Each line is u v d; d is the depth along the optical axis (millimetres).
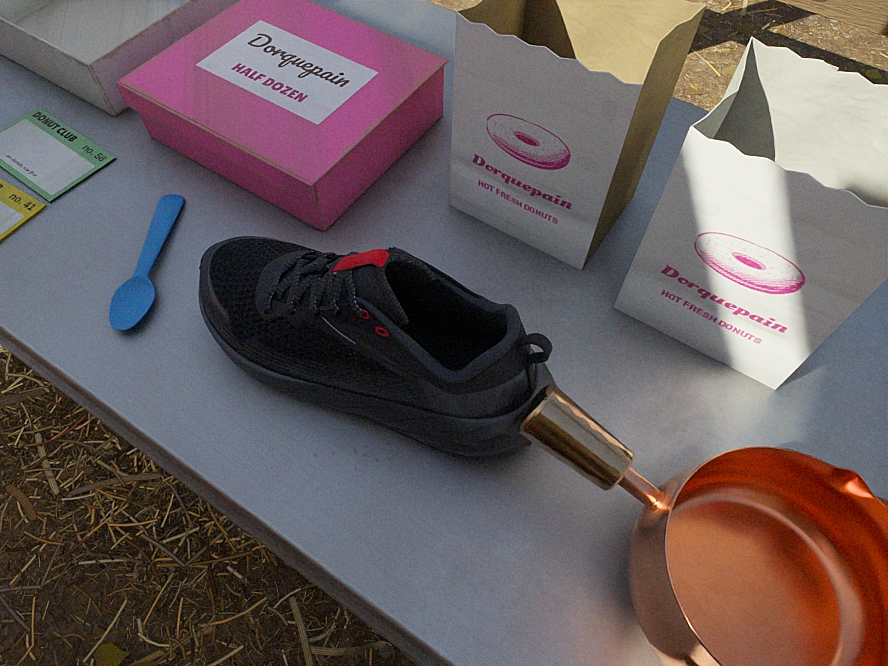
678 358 512
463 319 452
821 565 417
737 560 419
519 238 575
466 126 512
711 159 384
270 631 1179
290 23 641
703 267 445
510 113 471
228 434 471
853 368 509
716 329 484
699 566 416
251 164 550
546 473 458
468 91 483
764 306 438
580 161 469
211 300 467
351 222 585
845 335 526
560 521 440
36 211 584
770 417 484
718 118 410
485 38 439
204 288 473
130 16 752
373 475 456
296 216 585
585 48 531
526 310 535
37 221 581
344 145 545
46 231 575
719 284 447
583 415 384
